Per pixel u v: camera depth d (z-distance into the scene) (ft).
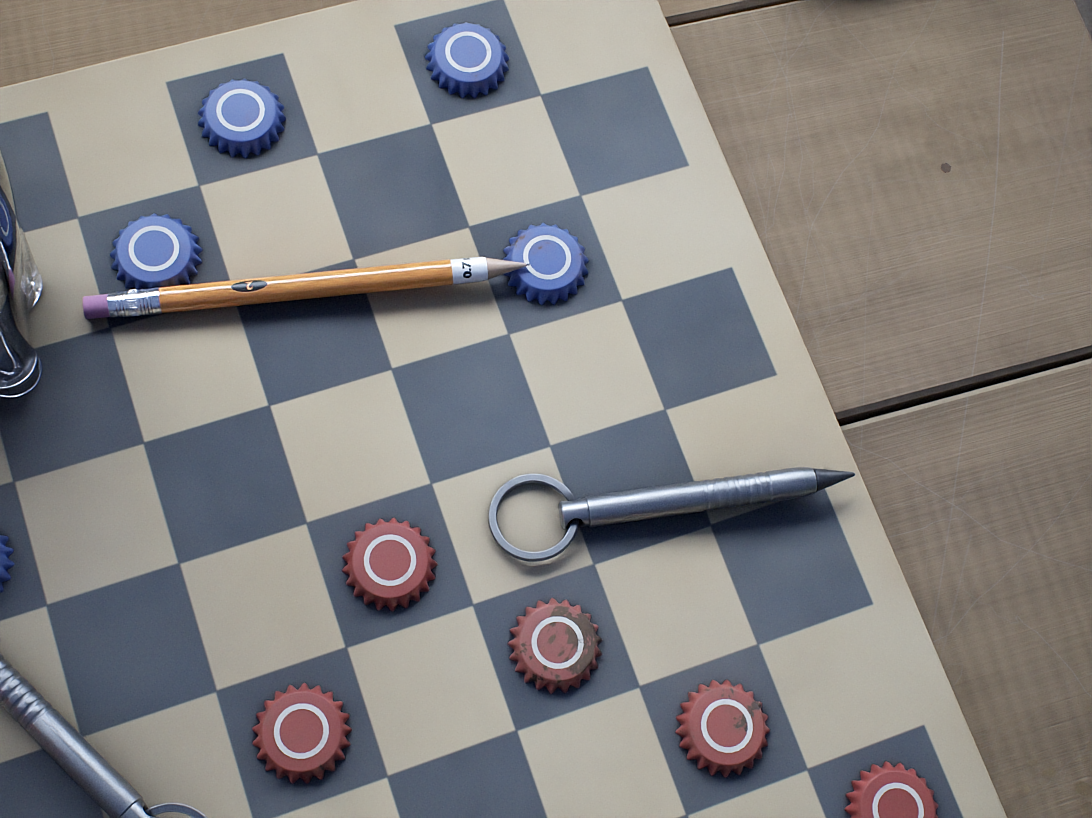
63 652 1.480
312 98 1.703
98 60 1.730
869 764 1.532
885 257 1.760
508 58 1.745
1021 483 1.692
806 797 1.514
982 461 1.695
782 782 1.517
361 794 1.468
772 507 1.608
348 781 1.471
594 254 1.680
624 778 1.501
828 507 1.615
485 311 1.644
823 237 1.759
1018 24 1.885
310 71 1.714
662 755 1.512
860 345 1.720
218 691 1.485
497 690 1.515
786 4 1.859
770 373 1.657
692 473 1.610
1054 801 1.582
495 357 1.628
